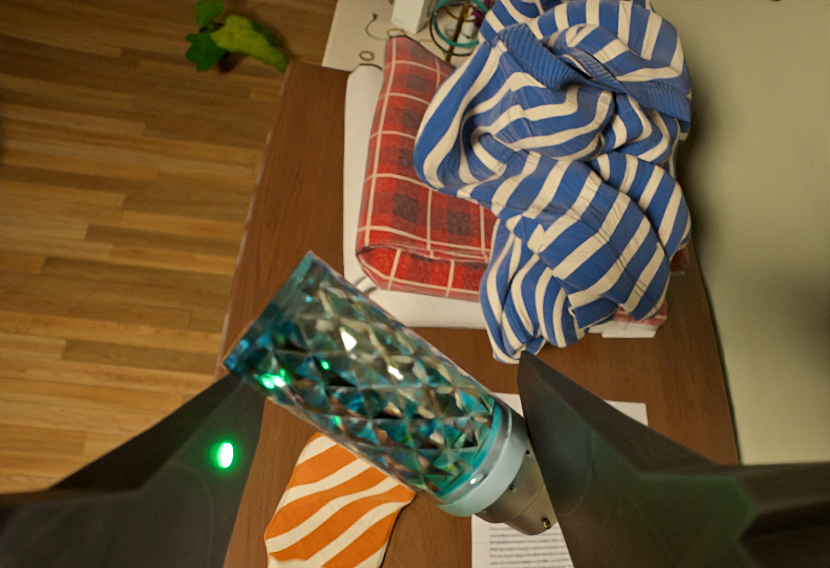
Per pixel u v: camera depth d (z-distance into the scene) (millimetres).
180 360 1135
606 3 319
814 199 406
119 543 62
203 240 1264
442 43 710
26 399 993
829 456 372
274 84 1537
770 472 57
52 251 1129
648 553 75
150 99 1380
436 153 323
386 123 370
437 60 421
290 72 459
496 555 344
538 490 120
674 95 300
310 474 300
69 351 1059
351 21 674
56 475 958
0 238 1100
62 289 1104
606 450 86
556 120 282
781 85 445
